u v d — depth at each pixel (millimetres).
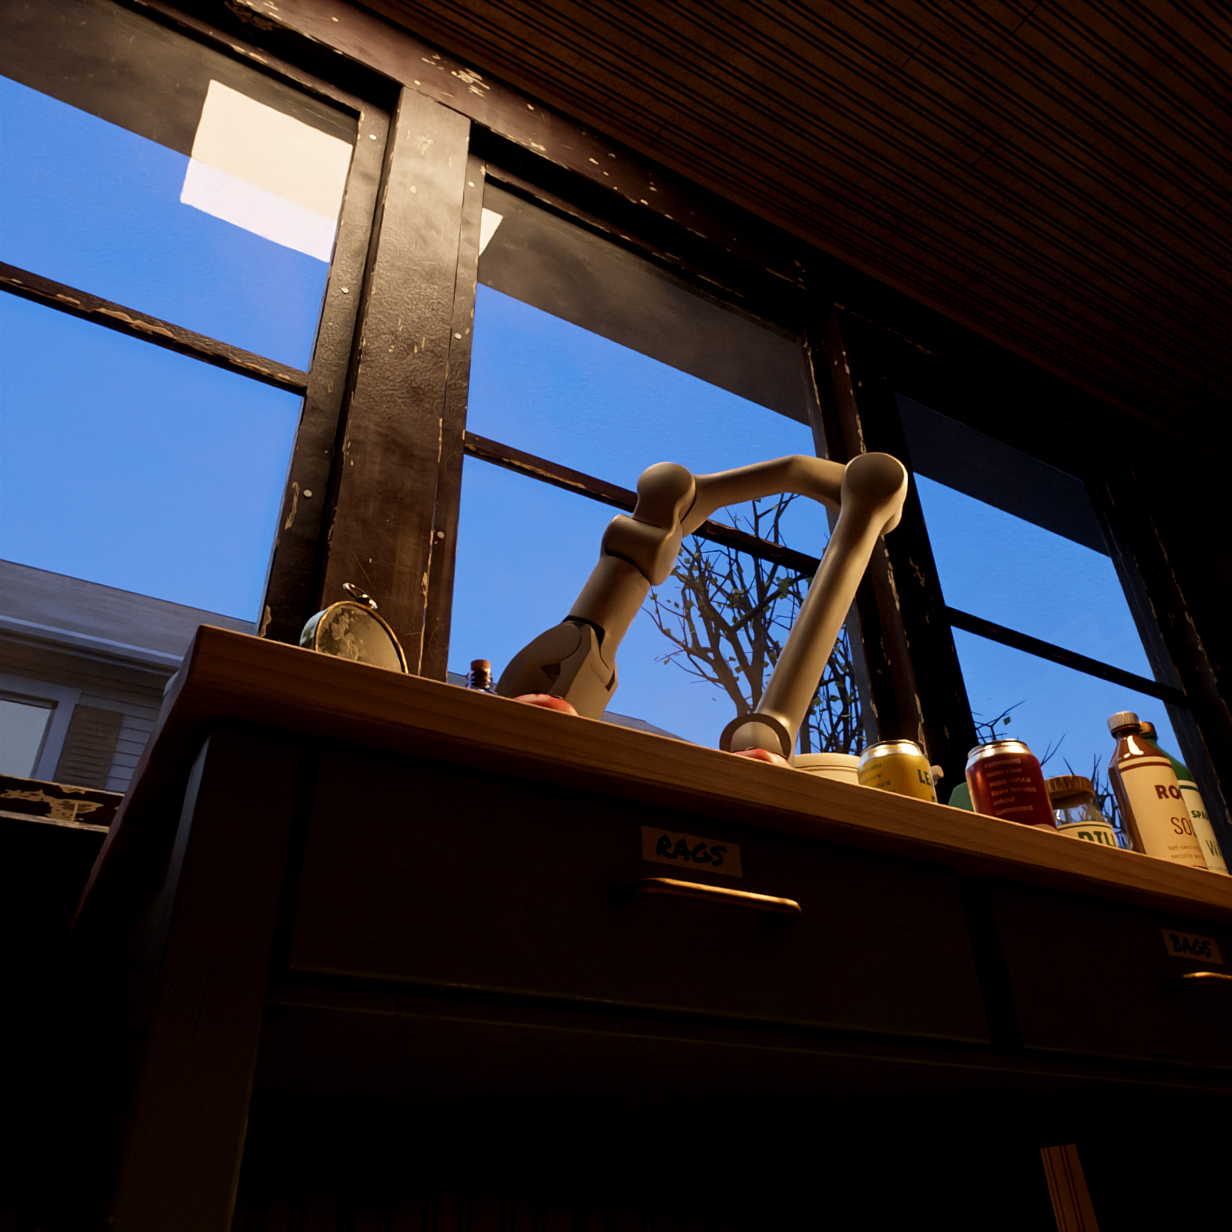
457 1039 563
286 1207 926
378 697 545
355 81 1878
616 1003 560
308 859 511
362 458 1401
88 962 823
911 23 2017
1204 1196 1135
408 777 561
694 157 2250
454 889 543
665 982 581
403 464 1434
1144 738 1213
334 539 1311
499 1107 798
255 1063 457
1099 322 2670
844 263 2463
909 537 2018
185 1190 420
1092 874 791
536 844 582
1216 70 2109
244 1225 903
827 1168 1231
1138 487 2727
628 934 584
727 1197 1148
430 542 1390
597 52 2051
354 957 499
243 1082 449
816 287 2327
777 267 2278
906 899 712
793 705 969
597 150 2125
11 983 887
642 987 572
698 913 616
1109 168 2297
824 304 2337
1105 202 2367
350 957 498
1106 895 821
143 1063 434
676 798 632
